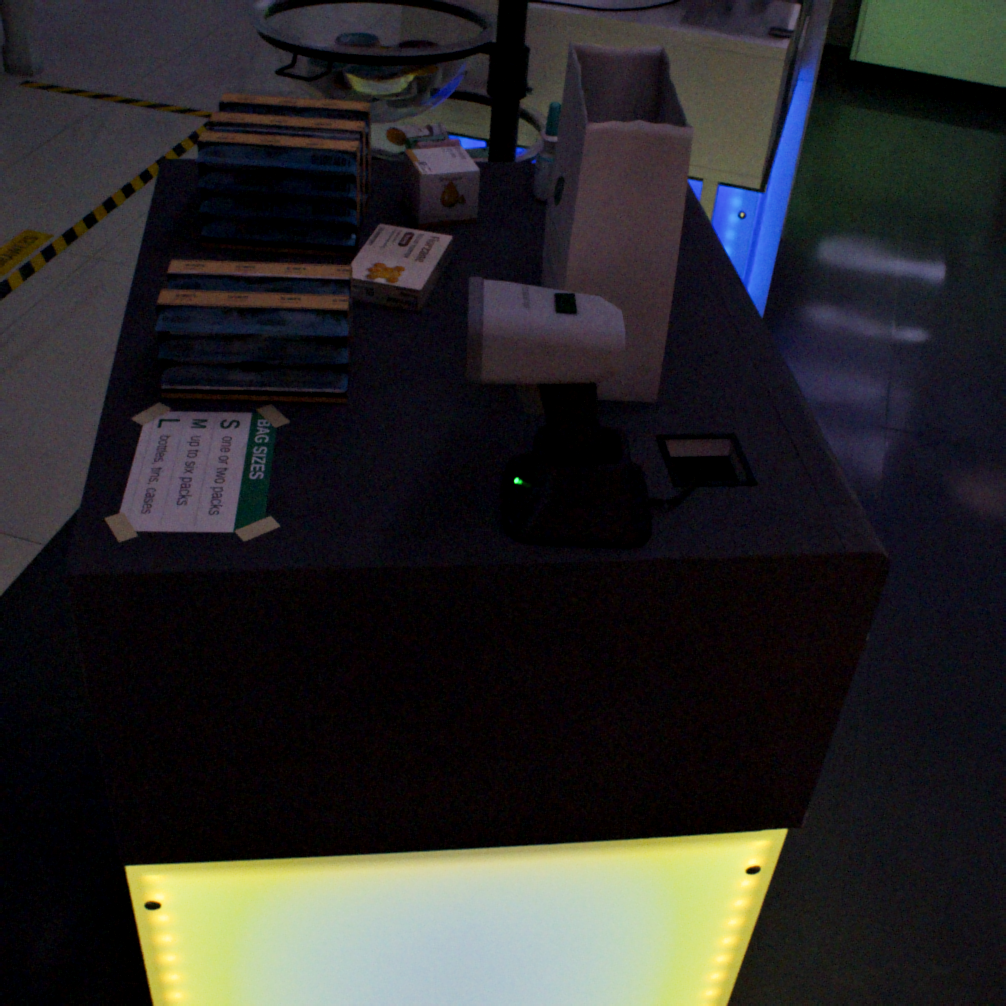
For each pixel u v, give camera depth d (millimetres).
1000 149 4227
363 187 1276
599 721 1020
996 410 2936
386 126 4006
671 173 957
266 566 884
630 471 914
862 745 2097
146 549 889
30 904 1760
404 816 1067
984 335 3212
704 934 1243
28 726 2013
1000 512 2627
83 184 3551
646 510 930
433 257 1206
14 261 3182
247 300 1013
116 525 907
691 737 1046
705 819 1118
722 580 939
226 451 984
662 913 1211
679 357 1138
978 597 2410
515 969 1242
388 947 1193
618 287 1016
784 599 959
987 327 3246
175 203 1313
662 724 1032
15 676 2094
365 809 1055
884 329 3199
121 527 905
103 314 3009
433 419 1037
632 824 1110
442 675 967
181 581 880
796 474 1010
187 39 4530
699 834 1131
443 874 1131
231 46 4498
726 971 1292
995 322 3270
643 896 1189
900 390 2975
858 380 2997
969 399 2966
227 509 929
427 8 1818
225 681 944
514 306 842
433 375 1088
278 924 1150
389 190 1369
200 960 1173
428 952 1206
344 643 934
